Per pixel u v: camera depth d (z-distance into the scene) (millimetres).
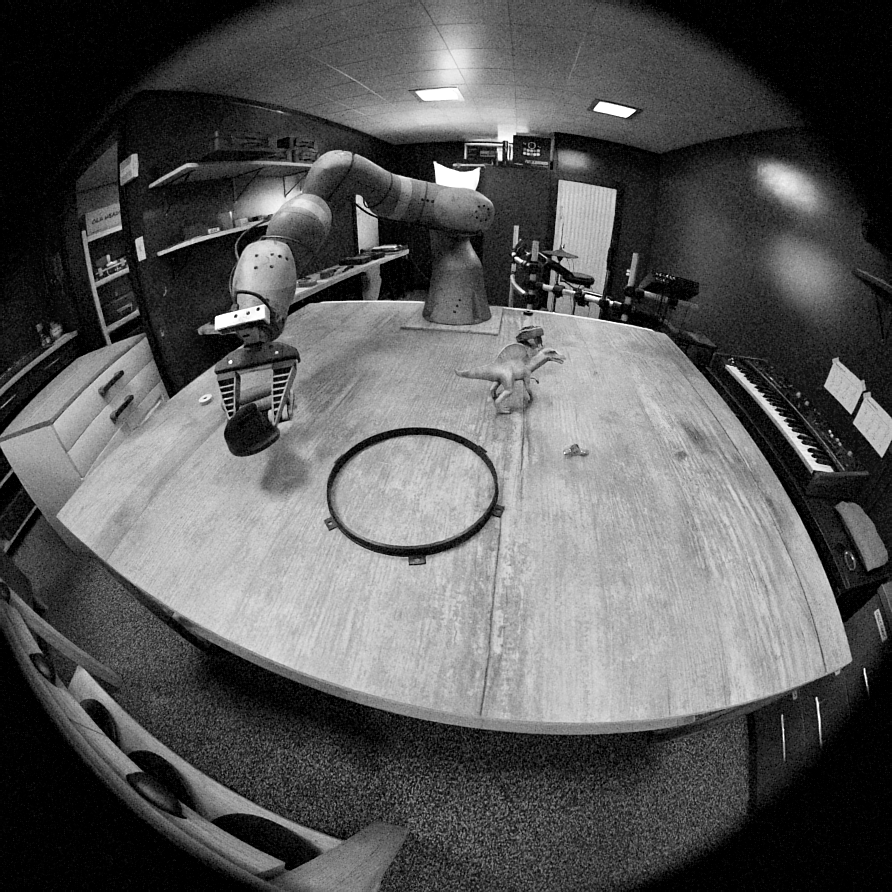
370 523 471
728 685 254
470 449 601
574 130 2160
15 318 874
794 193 776
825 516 577
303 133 1709
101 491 472
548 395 753
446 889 345
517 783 630
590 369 872
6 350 856
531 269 1968
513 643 338
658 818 445
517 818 539
